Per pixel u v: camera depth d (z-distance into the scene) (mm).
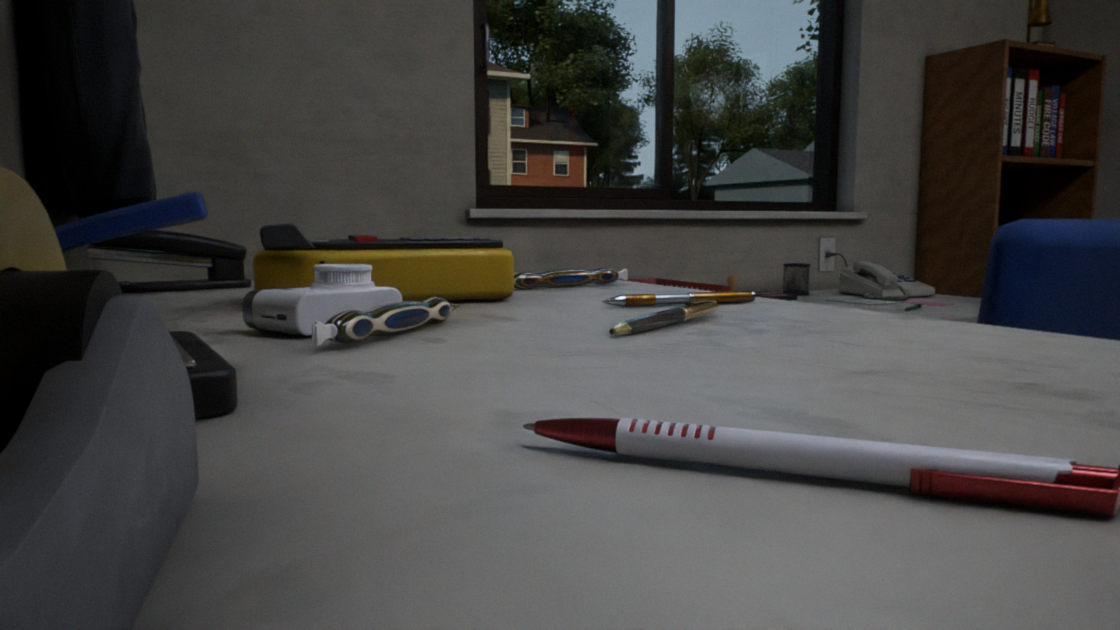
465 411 268
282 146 1901
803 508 176
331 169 1957
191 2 1783
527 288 766
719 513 173
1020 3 3032
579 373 336
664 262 2427
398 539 159
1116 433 239
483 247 634
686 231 2452
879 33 2724
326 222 1965
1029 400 284
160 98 1775
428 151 2061
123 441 116
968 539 159
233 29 1826
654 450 207
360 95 1969
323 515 172
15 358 115
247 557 150
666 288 780
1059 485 171
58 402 109
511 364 357
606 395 293
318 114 1930
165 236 741
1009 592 136
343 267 463
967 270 2731
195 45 1795
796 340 431
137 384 126
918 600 133
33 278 124
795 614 128
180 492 158
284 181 1911
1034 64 2880
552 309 588
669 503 179
